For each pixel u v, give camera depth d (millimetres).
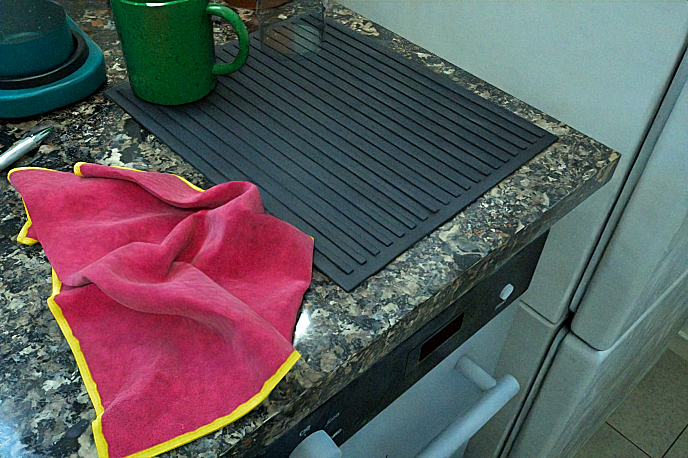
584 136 560
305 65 618
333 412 480
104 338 385
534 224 485
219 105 563
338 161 513
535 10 594
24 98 527
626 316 690
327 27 680
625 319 695
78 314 394
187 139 526
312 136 539
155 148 524
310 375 375
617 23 541
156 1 563
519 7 605
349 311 410
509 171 515
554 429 866
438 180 501
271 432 366
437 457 569
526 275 632
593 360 751
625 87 562
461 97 591
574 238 684
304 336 395
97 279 374
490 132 553
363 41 657
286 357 354
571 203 521
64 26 547
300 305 405
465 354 652
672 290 846
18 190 447
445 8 673
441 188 496
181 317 396
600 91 582
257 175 499
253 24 684
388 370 512
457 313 551
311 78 601
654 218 600
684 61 525
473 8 646
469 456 1075
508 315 683
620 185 619
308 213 470
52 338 387
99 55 577
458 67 636
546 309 768
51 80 540
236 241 415
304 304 413
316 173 501
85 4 702
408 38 735
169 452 338
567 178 517
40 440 340
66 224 440
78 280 390
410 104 576
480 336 654
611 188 621
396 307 414
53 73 539
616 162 545
